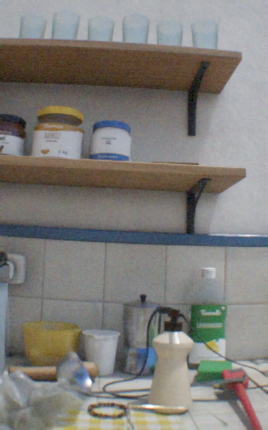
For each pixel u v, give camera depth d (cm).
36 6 119.2
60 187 108.3
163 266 104.6
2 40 92.5
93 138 98.6
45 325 94.6
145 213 108.3
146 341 88.3
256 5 124.5
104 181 99.9
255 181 112.1
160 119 114.0
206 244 106.1
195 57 96.0
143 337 88.3
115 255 104.4
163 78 108.3
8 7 118.7
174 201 109.5
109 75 107.7
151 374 86.7
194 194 109.6
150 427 55.7
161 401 61.8
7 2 119.0
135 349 88.0
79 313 100.7
